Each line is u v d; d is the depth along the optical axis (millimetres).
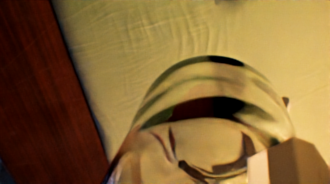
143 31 344
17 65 330
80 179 430
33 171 404
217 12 354
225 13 357
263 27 379
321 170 73
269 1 363
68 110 372
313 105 467
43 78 344
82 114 379
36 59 332
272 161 76
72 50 335
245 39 381
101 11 322
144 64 365
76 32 327
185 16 347
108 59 351
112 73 360
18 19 308
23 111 358
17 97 348
